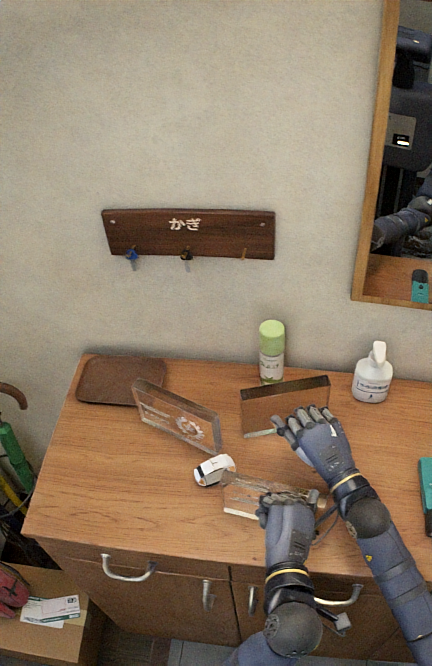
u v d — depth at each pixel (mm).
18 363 1309
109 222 893
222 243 916
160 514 1038
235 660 723
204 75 648
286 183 806
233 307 1072
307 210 848
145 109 705
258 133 730
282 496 800
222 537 1012
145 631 1694
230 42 597
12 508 1963
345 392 1163
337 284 983
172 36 592
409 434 1109
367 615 1216
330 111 680
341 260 932
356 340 1107
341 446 927
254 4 540
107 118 720
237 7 546
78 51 612
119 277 1030
